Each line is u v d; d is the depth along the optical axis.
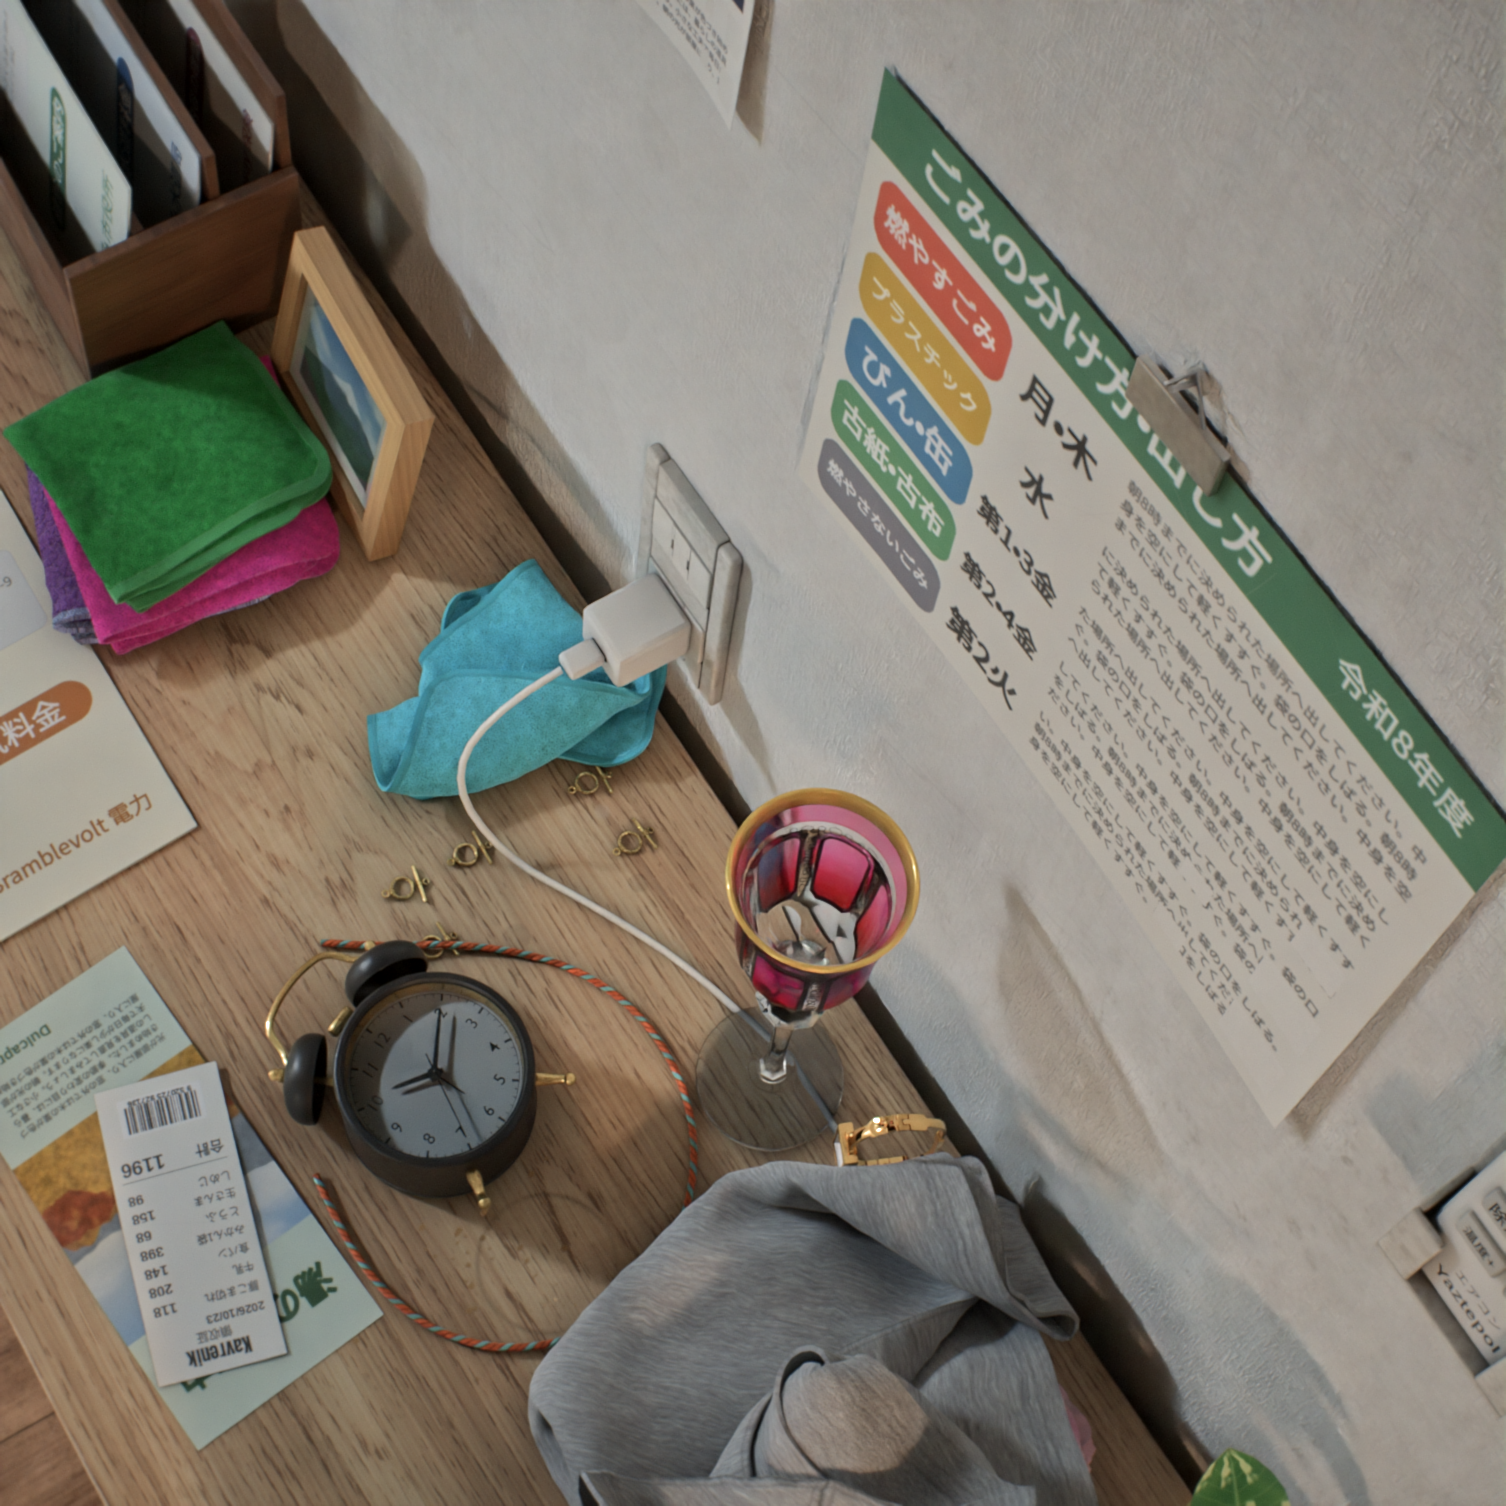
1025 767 0.859
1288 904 0.724
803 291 0.840
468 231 1.133
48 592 1.152
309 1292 1.003
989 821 0.909
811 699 1.015
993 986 0.981
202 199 1.167
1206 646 0.701
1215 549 0.673
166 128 1.154
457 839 1.115
